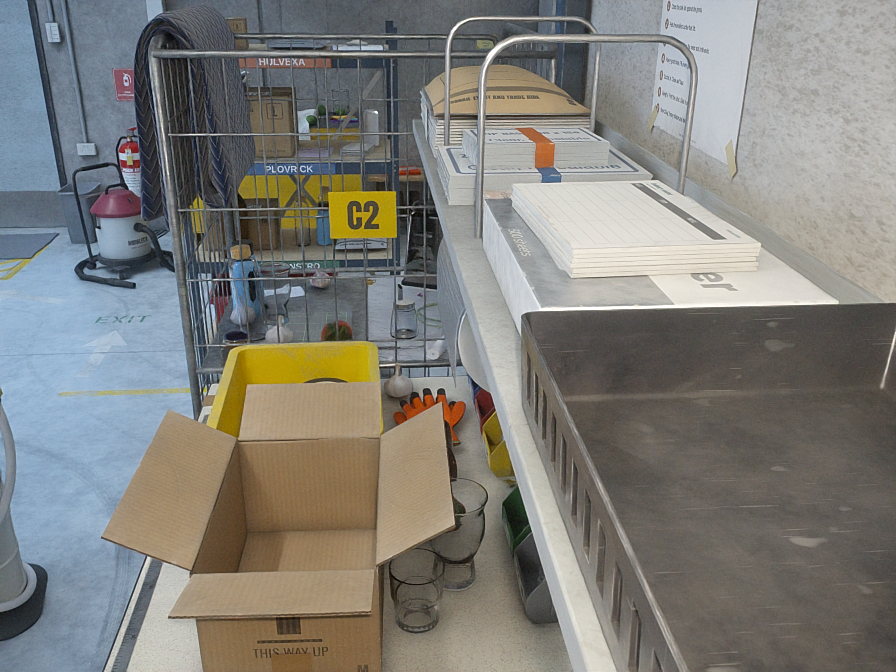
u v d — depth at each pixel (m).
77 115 5.637
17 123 5.716
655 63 1.183
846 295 0.624
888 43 0.653
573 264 0.613
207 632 1.002
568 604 0.373
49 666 2.242
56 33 5.392
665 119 1.143
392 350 1.972
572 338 0.526
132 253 5.076
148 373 3.873
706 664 0.335
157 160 1.818
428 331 2.079
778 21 0.826
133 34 5.466
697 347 0.536
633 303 0.571
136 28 5.454
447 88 1.187
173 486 1.079
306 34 2.191
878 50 0.666
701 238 0.635
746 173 0.906
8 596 2.374
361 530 1.320
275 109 3.420
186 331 1.812
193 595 0.911
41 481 3.049
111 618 2.410
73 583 2.545
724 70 0.949
